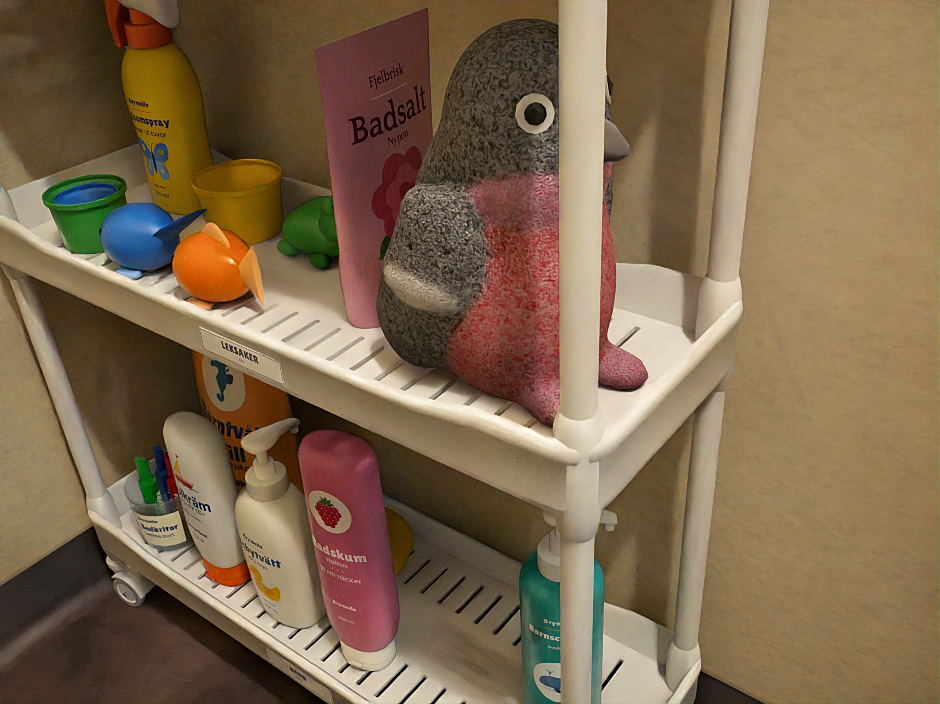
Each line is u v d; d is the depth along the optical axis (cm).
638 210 56.6
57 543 86.6
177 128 68.9
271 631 75.2
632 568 71.5
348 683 70.5
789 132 48.6
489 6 56.6
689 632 64.9
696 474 57.6
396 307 48.1
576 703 50.6
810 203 49.7
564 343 38.8
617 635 72.4
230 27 72.1
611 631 72.7
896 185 46.5
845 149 47.2
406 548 78.4
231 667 83.0
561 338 38.8
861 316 50.7
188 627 87.2
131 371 87.9
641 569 70.9
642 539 69.3
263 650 73.2
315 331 56.9
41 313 74.0
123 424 88.9
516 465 43.4
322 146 71.7
